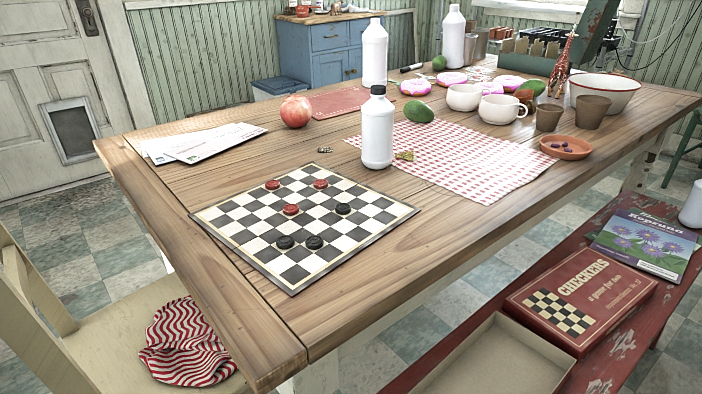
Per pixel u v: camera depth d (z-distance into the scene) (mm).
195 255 643
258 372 461
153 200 789
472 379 780
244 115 1195
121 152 984
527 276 1025
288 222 710
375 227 693
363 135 849
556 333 829
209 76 2669
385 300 558
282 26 2740
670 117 1128
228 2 2561
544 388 761
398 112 1196
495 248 855
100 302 1592
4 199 2240
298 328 514
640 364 1317
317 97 1315
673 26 2393
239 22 2653
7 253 725
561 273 982
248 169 896
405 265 614
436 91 1367
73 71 2212
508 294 972
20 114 2142
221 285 583
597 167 902
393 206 749
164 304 955
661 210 1271
